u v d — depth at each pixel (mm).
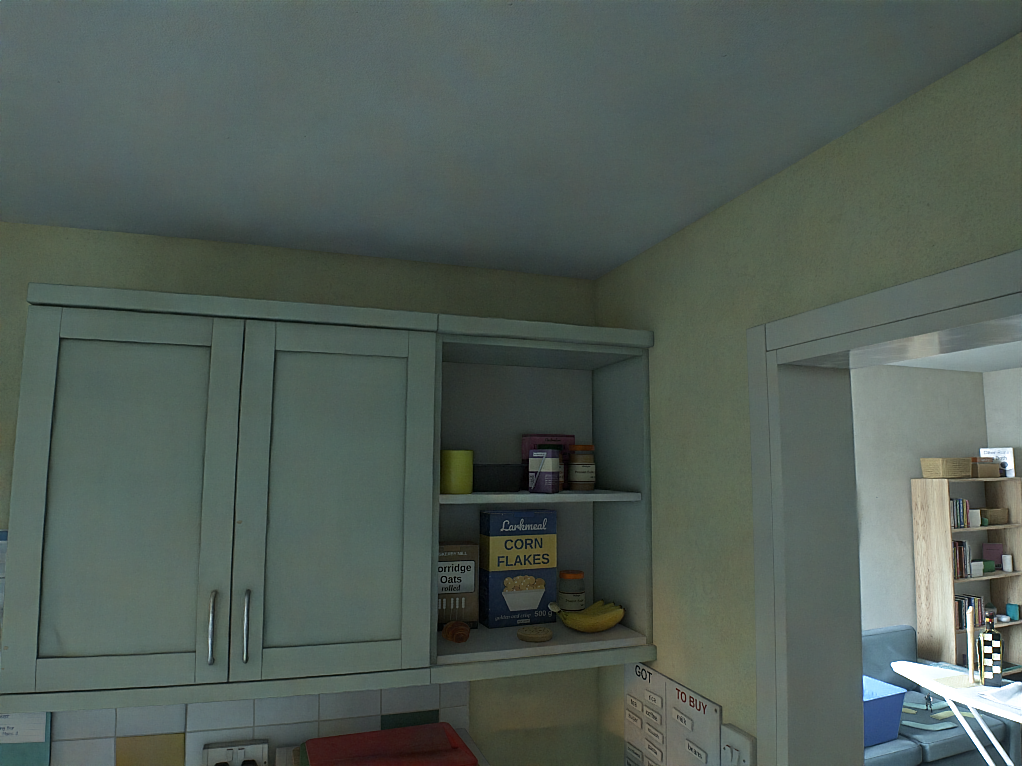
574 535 1807
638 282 1688
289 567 1281
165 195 1318
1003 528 4455
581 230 1524
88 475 1183
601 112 1004
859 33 795
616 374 1739
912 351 1018
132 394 1225
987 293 797
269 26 798
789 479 1144
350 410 1357
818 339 1075
